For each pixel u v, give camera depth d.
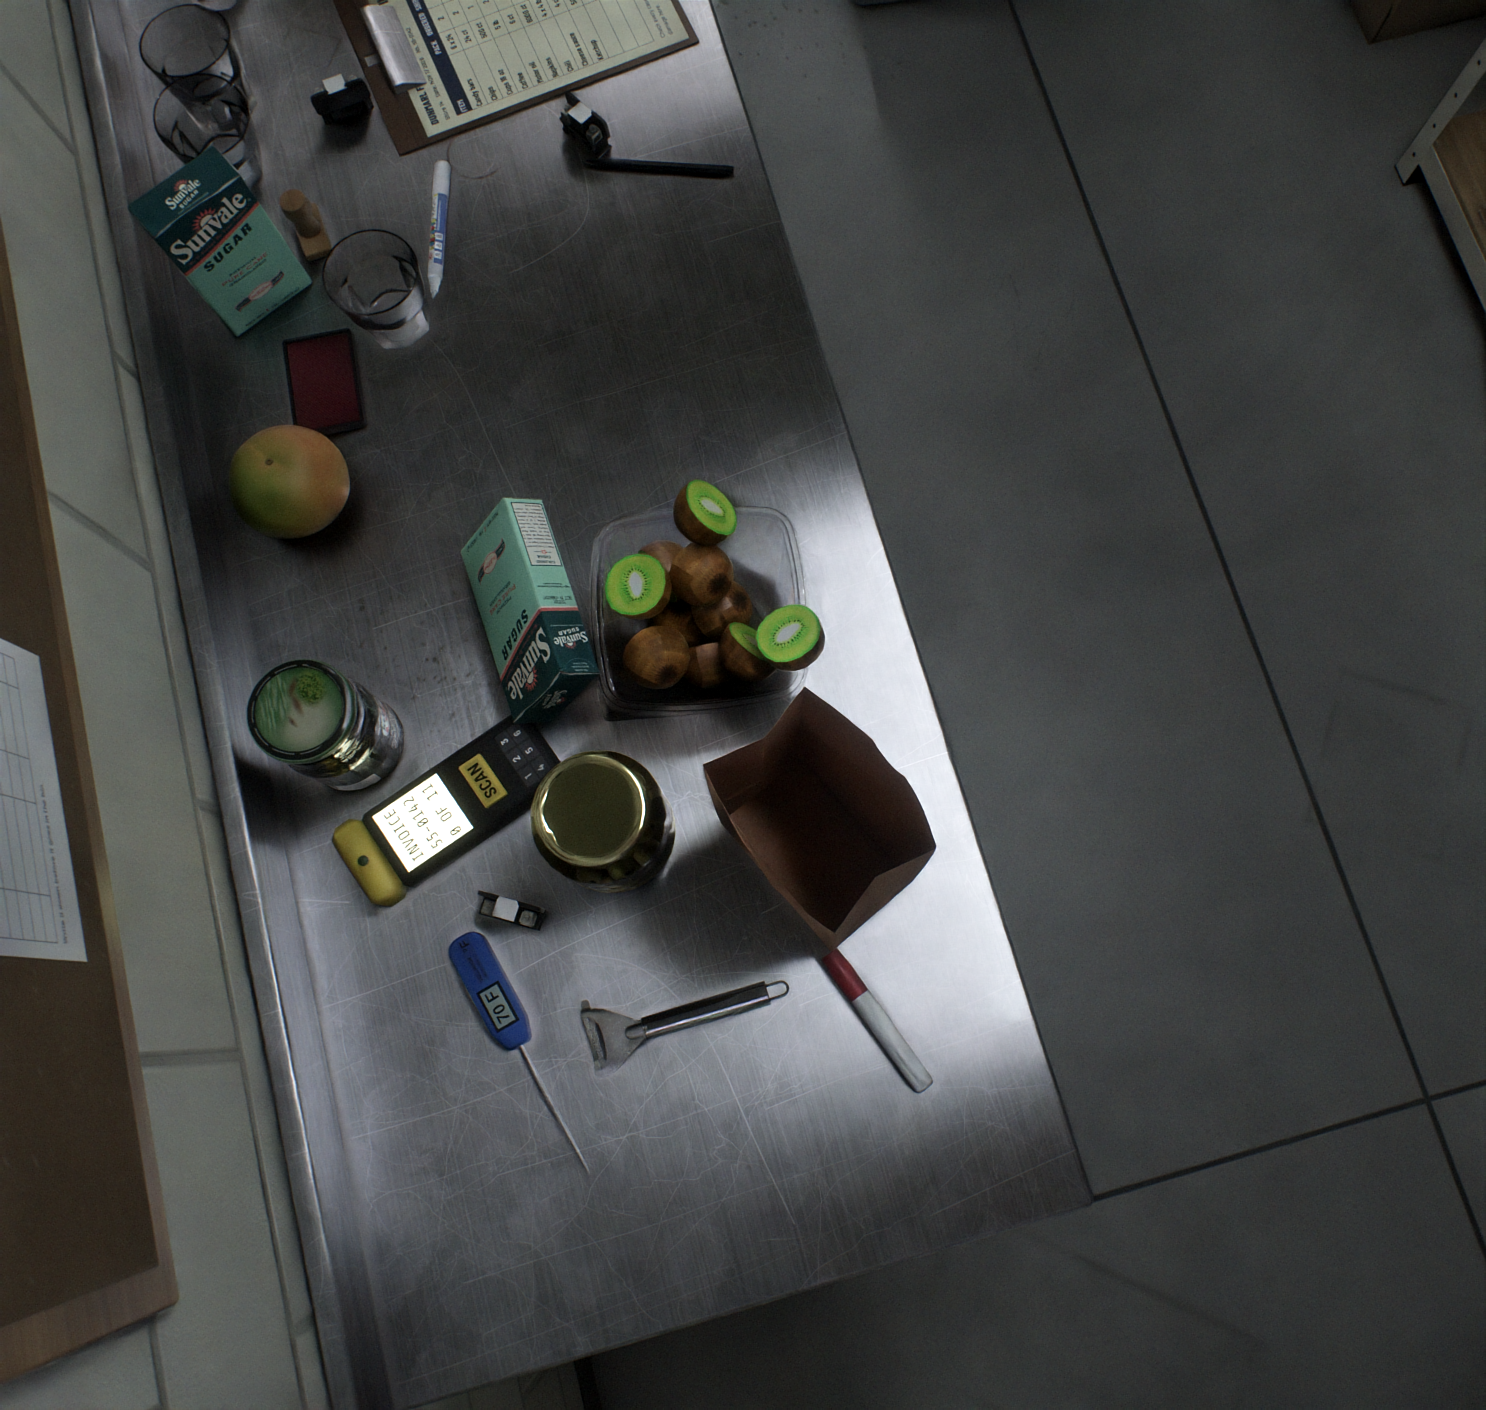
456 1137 1.139
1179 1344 1.918
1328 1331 1.919
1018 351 2.284
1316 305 2.297
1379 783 2.103
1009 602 2.180
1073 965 2.044
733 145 1.360
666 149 1.360
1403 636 2.158
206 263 1.210
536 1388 1.613
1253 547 2.197
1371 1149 1.976
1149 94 2.398
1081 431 2.248
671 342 1.309
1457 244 2.249
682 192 1.348
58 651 0.883
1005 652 2.161
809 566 1.254
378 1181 1.132
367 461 1.285
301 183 1.356
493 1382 1.097
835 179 2.366
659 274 1.327
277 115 1.375
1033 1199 1.121
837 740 1.008
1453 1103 1.990
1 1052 0.699
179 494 1.194
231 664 1.192
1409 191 2.345
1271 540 2.199
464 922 1.181
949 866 1.187
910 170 2.368
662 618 1.212
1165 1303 1.931
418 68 1.380
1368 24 2.398
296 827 1.203
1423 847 2.079
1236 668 2.149
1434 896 2.061
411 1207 1.126
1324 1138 1.981
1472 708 2.129
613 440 1.286
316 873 1.193
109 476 1.104
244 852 1.118
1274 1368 1.909
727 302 1.319
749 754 0.981
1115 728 2.129
